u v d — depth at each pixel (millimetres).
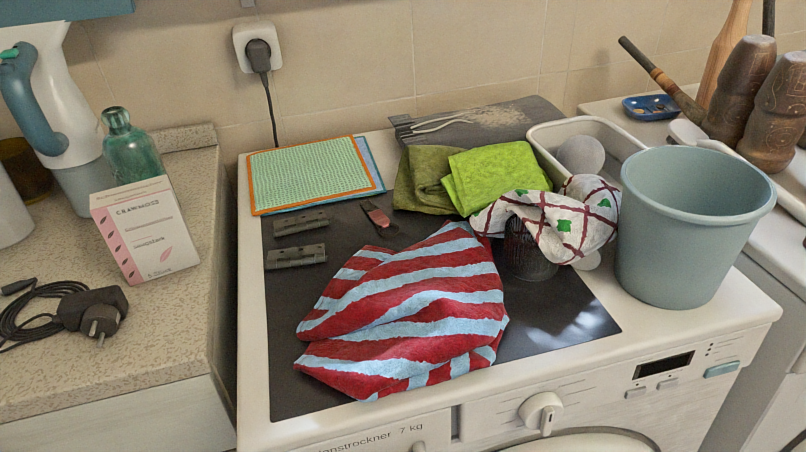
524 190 620
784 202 695
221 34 843
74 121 699
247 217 776
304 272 671
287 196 801
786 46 1145
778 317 585
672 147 596
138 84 856
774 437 756
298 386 534
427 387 525
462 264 620
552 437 637
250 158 906
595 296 609
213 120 921
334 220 756
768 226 684
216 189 820
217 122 924
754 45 748
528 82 1035
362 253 677
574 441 637
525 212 620
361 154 896
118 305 588
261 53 811
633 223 555
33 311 624
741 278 620
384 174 849
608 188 631
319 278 660
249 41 826
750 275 675
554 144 817
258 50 808
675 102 910
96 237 733
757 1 1060
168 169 872
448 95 1007
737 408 747
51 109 685
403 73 958
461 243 645
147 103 876
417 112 1012
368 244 708
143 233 618
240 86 898
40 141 637
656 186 623
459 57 968
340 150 905
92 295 587
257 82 901
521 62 1006
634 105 963
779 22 1104
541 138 804
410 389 518
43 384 539
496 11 935
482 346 530
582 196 636
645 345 554
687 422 715
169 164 885
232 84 893
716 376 657
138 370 546
